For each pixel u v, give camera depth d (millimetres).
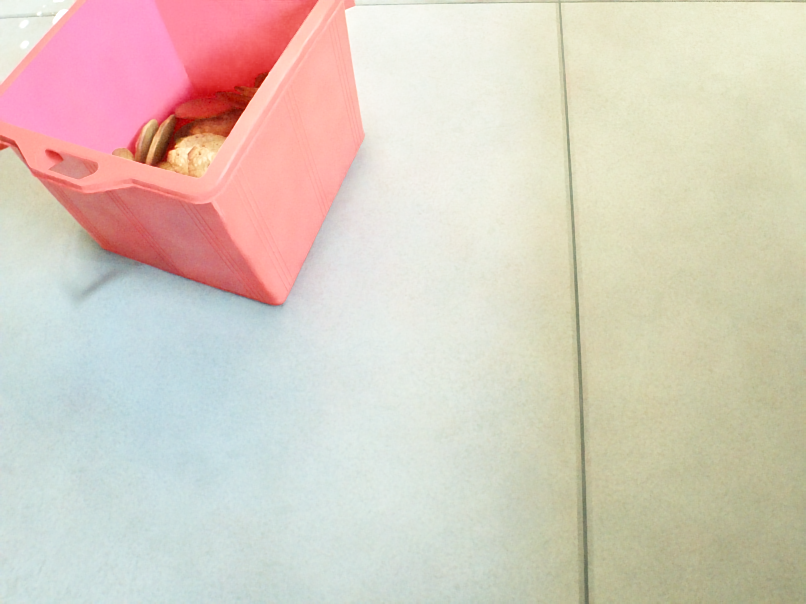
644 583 558
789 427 677
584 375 748
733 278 833
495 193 945
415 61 1144
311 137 830
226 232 671
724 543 583
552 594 554
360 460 668
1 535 575
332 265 860
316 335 785
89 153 621
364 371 751
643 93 1080
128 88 913
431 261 866
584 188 948
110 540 575
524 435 693
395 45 1174
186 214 667
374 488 644
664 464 659
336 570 570
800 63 1122
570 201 938
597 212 918
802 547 569
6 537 574
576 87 1093
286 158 770
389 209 927
